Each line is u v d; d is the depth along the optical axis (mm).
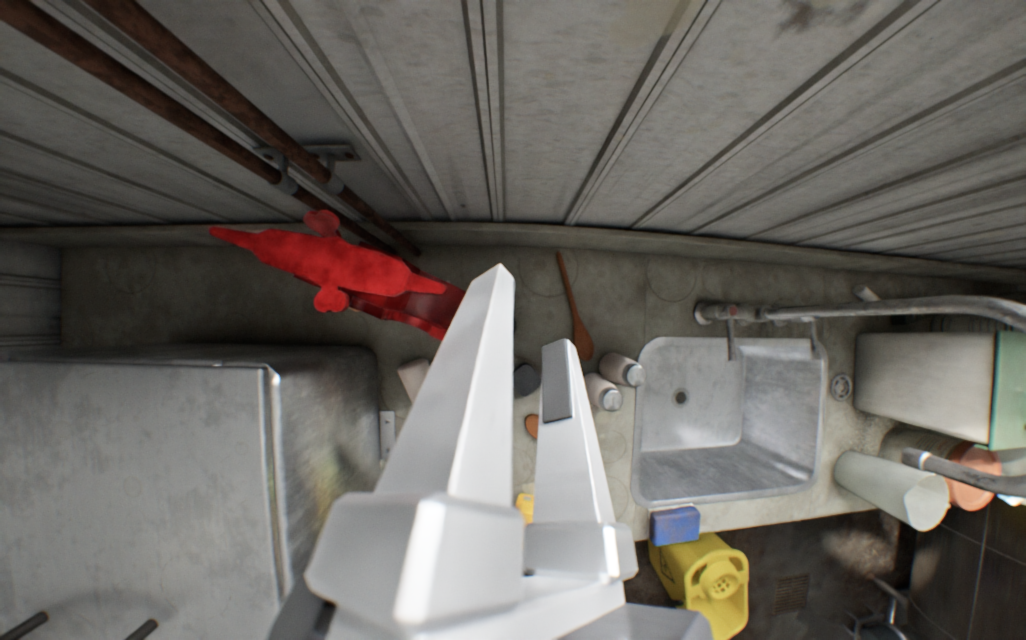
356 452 403
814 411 562
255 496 240
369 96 179
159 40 98
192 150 223
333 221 154
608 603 50
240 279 467
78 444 226
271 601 242
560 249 507
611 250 507
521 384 467
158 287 455
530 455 510
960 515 1144
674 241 436
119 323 450
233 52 139
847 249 473
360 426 418
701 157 241
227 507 238
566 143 234
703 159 244
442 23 132
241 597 240
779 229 390
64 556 226
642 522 528
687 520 498
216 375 236
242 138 207
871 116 172
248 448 239
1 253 374
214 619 238
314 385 311
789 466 603
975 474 222
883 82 146
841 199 293
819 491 559
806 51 134
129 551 231
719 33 130
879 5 108
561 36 139
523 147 242
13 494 221
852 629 1605
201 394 235
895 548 1618
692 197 321
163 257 454
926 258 493
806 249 454
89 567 228
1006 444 355
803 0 111
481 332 54
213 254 462
